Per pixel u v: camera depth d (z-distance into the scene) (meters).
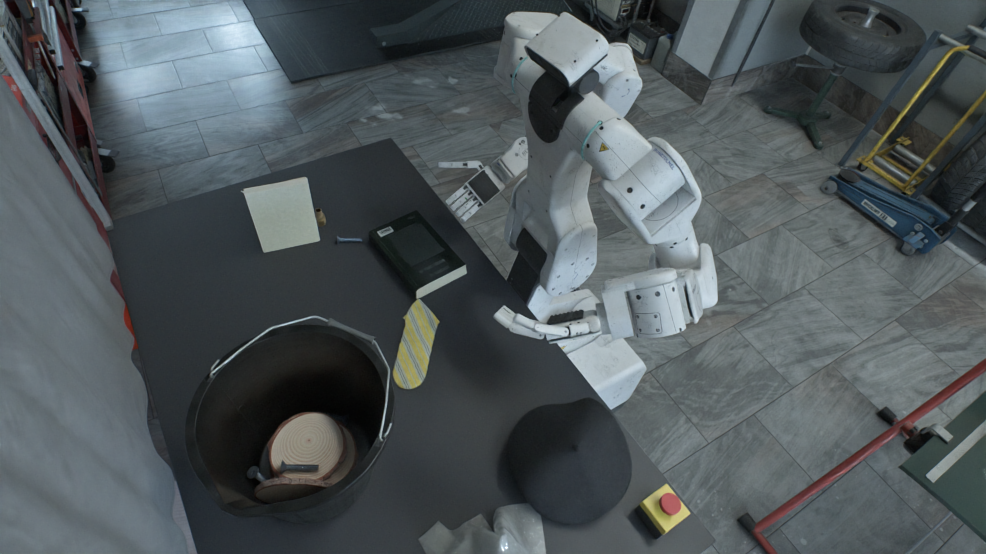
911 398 2.248
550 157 1.120
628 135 0.965
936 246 2.878
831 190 3.035
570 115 1.012
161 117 2.995
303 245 1.473
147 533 0.824
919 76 3.243
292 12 3.842
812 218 2.932
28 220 0.888
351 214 1.563
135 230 1.454
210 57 3.421
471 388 1.244
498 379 1.264
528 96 1.095
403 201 1.616
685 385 2.195
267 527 1.019
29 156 1.056
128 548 0.709
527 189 1.282
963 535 1.896
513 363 1.295
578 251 1.304
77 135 2.503
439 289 1.418
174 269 1.383
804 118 3.443
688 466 1.977
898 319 2.522
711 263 1.102
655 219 1.017
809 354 2.347
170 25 3.631
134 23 3.610
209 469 0.834
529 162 1.213
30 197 0.911
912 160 3.257
